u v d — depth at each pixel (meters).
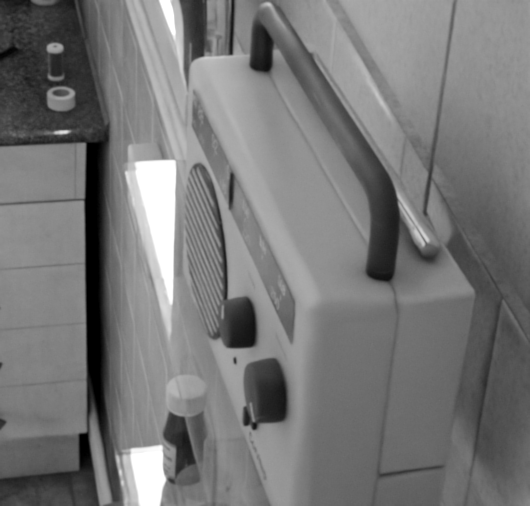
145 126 1.846
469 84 0.690
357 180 0.636
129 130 2.025
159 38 1.489
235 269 0.671
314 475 0.600
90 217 2.761
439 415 0.600
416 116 0.772
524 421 0.628
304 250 0.585
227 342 0.644
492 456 0.670
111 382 2.555
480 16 0.670
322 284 0.565
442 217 0.717
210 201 0.700
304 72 0.638
